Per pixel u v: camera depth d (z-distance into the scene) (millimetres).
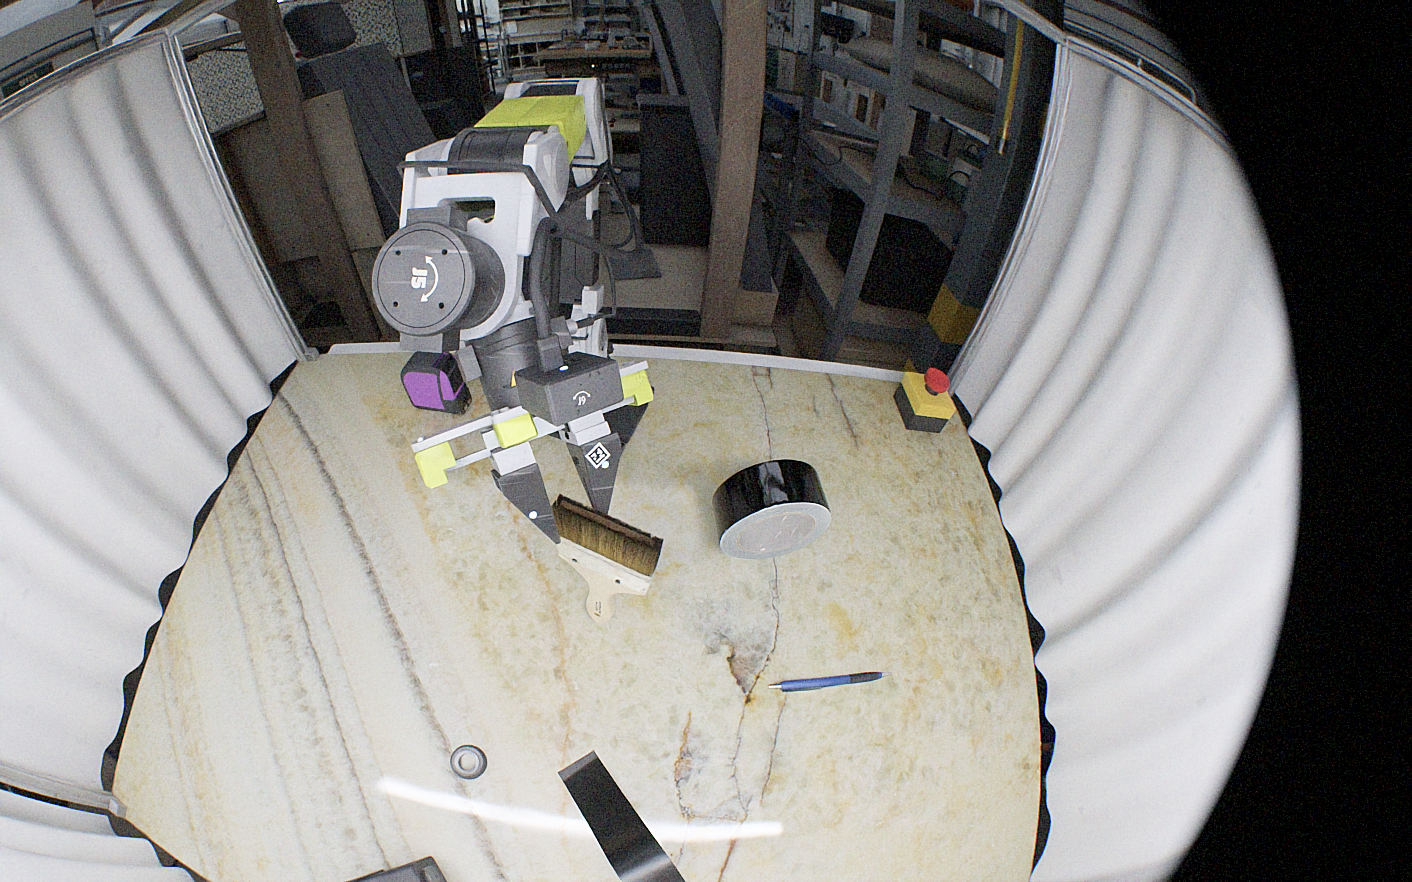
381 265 215
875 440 543
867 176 832
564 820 333
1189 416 114
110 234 363
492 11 6978
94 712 346
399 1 1596
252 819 329
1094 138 157
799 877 261
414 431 631
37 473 317
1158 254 121
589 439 300
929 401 506
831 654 392
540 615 460
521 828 331
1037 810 198
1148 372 174
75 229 315
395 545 525
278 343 728
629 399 323
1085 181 204
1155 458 168
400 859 314
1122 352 209
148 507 475
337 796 352
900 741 318
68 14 848
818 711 360
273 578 509
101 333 379
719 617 436
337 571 509
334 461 613
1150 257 137
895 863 239
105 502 403
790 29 4683
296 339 726
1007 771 250
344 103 863
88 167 298
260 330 684
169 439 512
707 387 628
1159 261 122
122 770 342
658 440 580
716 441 570
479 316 239
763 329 1303
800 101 1594
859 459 528
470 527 531
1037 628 860
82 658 359
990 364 486
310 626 468
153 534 477
